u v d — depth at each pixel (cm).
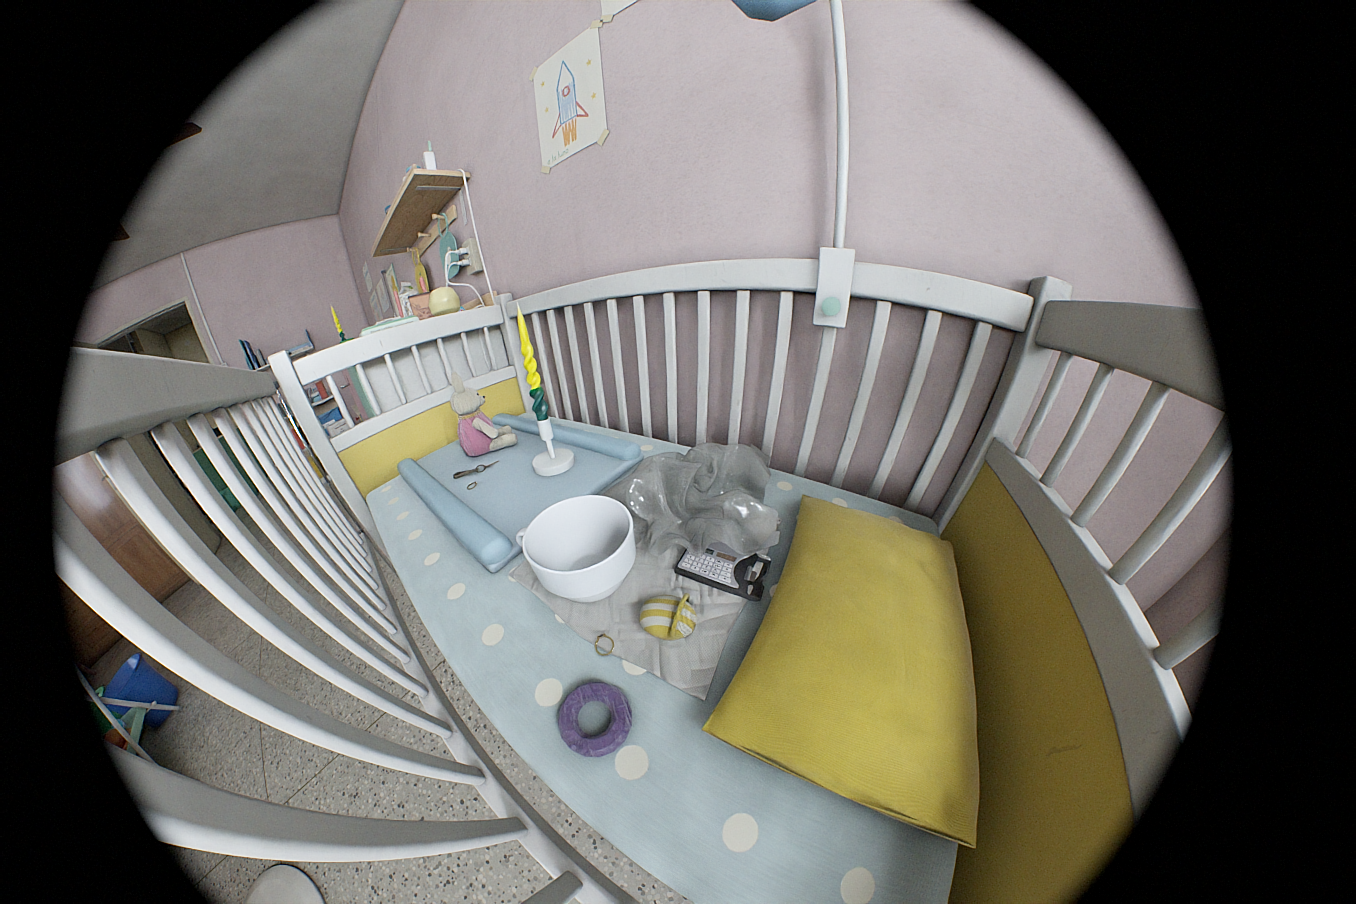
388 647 30.1
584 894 14.0
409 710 21.1
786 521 39.5
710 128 28.1
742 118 25.0
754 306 43.6
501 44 25.4
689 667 24.3
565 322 70.3
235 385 16.9
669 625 25.4
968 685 14.3
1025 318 17.6
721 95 23.6
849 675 17.2
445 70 33.0
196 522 104.2
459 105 40.7
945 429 32.0
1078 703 6.5
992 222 15.8
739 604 29.4
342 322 183.6
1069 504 22.7
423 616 30.3
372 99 47.6
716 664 24.3
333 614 84.9
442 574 35.4
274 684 55.8
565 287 59.1
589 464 53.6
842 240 27.8
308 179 78.4
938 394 32.5
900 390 36.2
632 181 40.1
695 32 17.0
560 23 20.1
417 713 22.1
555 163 43.7
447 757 51.7
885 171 20.5
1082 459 19.3
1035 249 13.7
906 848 9.2
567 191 47.3
